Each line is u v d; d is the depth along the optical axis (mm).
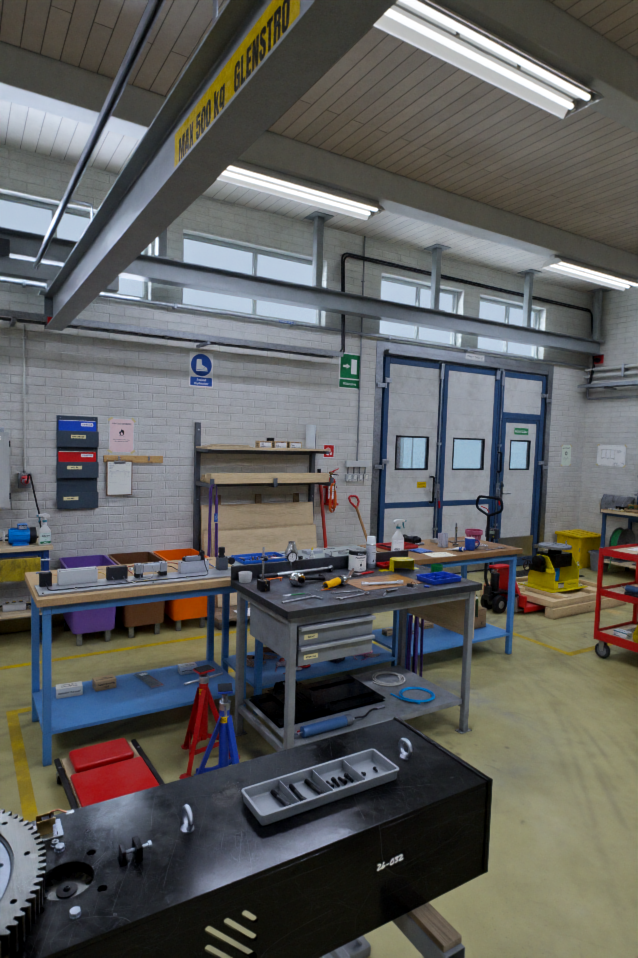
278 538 5920
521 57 3013
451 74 3613
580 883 2284
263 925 1175
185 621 5385
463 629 3499
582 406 8758
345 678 3658
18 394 4850
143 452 5420
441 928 1342
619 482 8362
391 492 6990
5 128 4413
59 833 1248
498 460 7869
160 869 1158
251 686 4012
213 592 3385
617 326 8363
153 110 3894
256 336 5923
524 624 5598
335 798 1392
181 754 3127
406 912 1381
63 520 5104
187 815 1261
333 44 1258
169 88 3845
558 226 6039
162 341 5434
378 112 4052
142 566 3330
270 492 6139
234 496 5929
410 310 6667
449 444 7420
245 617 3504
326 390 6402
